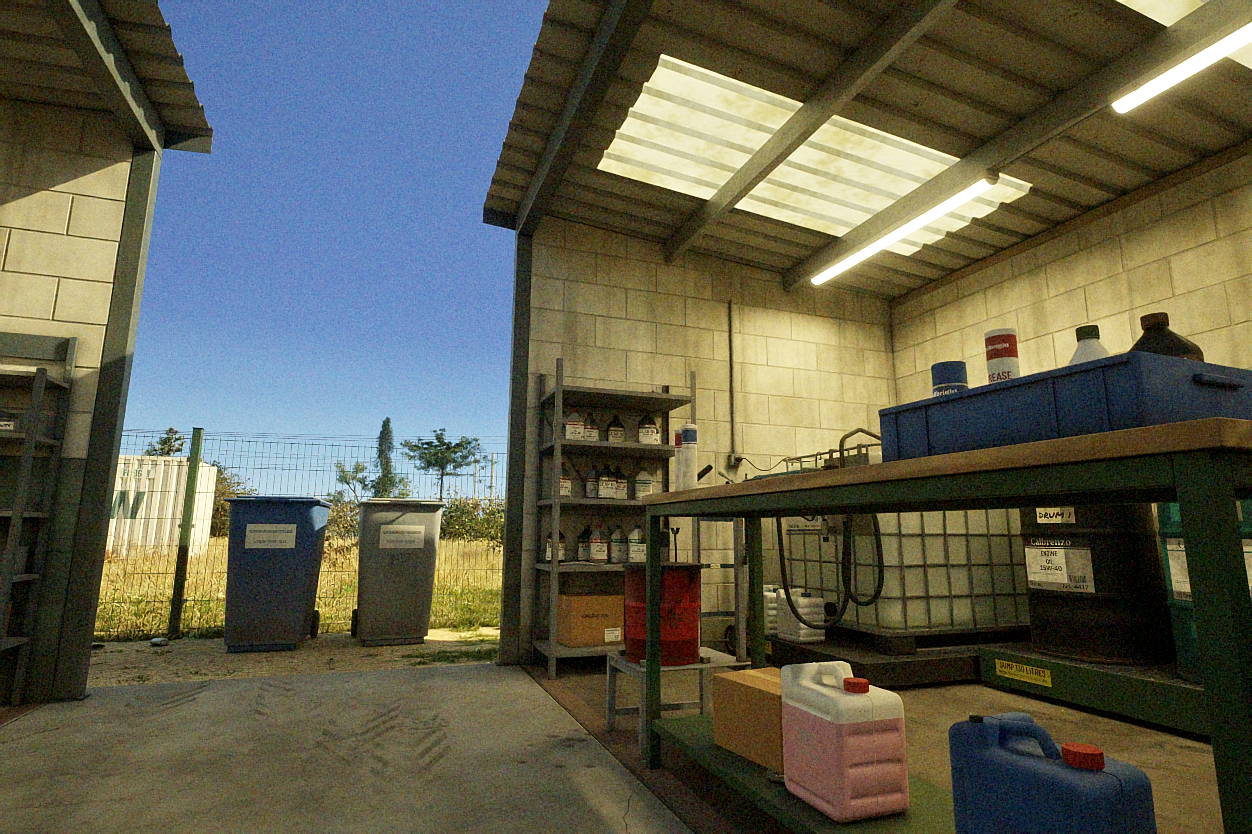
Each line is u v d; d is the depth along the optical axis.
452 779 2.110
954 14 2.638
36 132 3.358
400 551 4.692
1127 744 2.514
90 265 3.345
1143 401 0.911
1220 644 0.749
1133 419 0.916
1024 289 4.283
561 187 4.141
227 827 1.757
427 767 2.216
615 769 2.210
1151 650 3.050
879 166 3.692
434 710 2.926
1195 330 3.354
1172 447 0.799
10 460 3.106
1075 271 3.969
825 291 5.223
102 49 2.844
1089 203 3.855
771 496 1.631
